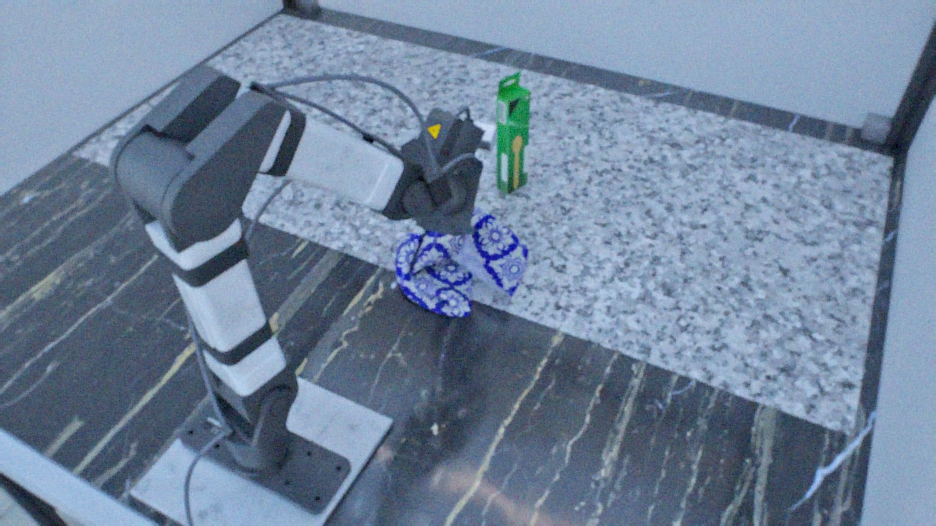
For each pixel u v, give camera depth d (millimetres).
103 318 974
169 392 882
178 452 810
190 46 1449
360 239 1073
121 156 541
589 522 749
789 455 797
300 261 1044
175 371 905
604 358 903
